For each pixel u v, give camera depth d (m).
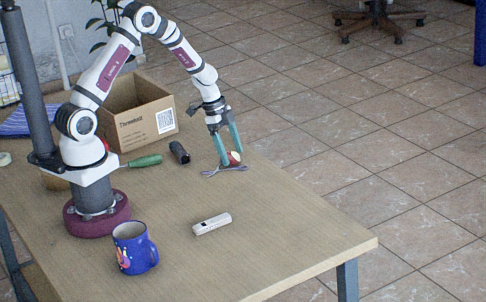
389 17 5.308
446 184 3.571
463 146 3.859
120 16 4.761
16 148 2.449
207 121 2.153
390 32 5.128
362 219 3.391
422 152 3.847
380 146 3.942
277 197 2.047
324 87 4.634
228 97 4.643
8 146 2.467
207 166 2.229
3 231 2.815
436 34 5.199
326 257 1.800
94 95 1.875
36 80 1.874
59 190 2.190
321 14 5.773
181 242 1.910
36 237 1.993
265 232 1.912
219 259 1.833
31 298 2.744
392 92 4.481
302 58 5.062
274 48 5.266
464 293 2.903
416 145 3.918
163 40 1.999
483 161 3.716
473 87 4.435
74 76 5.026
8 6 1.780
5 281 3.251
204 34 5.643
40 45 4.844
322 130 4.156
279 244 1.862
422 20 5.341
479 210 3.363
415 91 4.464
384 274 3.046
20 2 4.683
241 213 1.997
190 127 2.458
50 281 1.824
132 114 2.317
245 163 2.222
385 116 4.226
